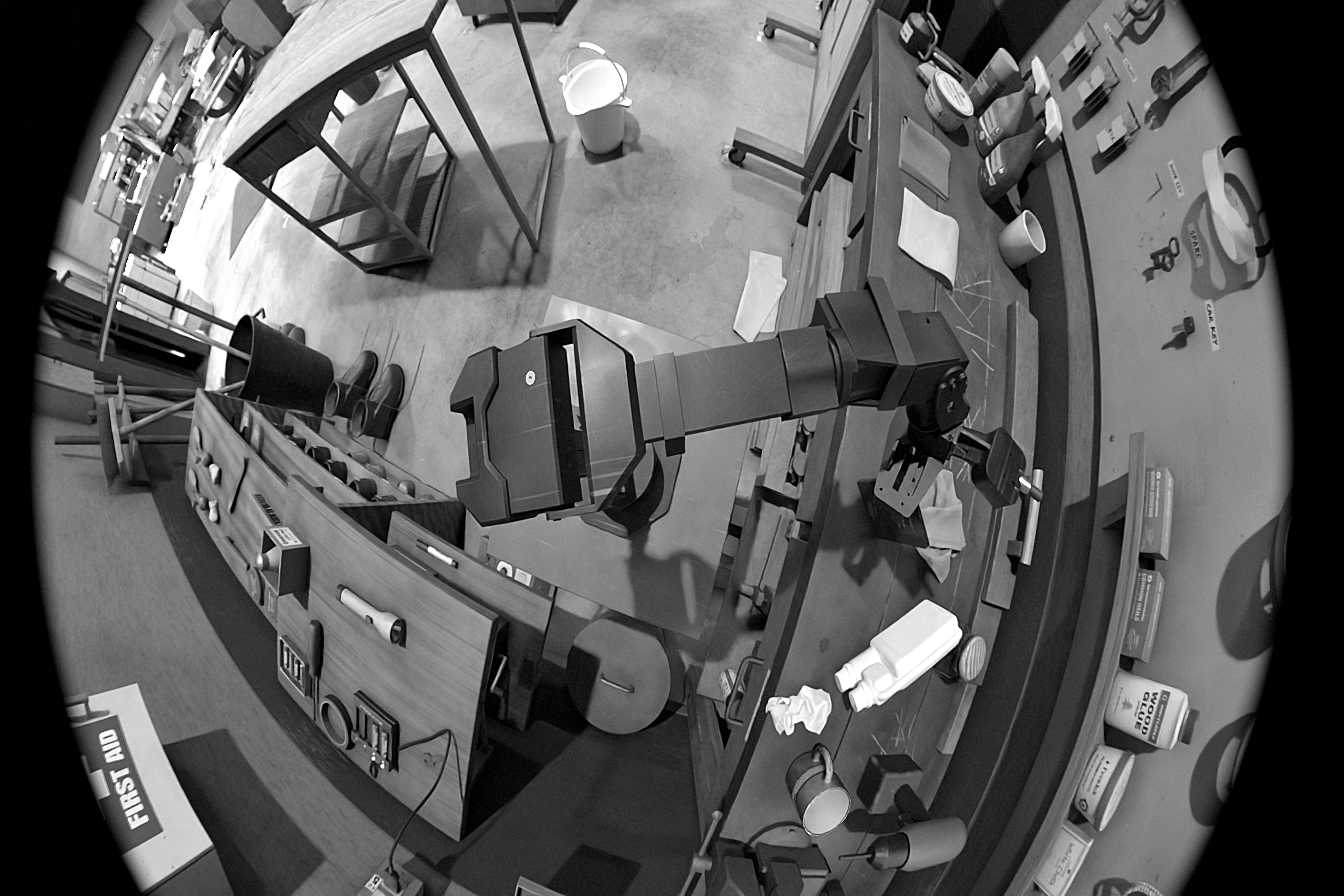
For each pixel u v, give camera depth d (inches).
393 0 20.06
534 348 9.03
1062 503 17.03
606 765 34.70
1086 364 15.87
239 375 38.20
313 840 11.01
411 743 18.99
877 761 18.95
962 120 20.96
